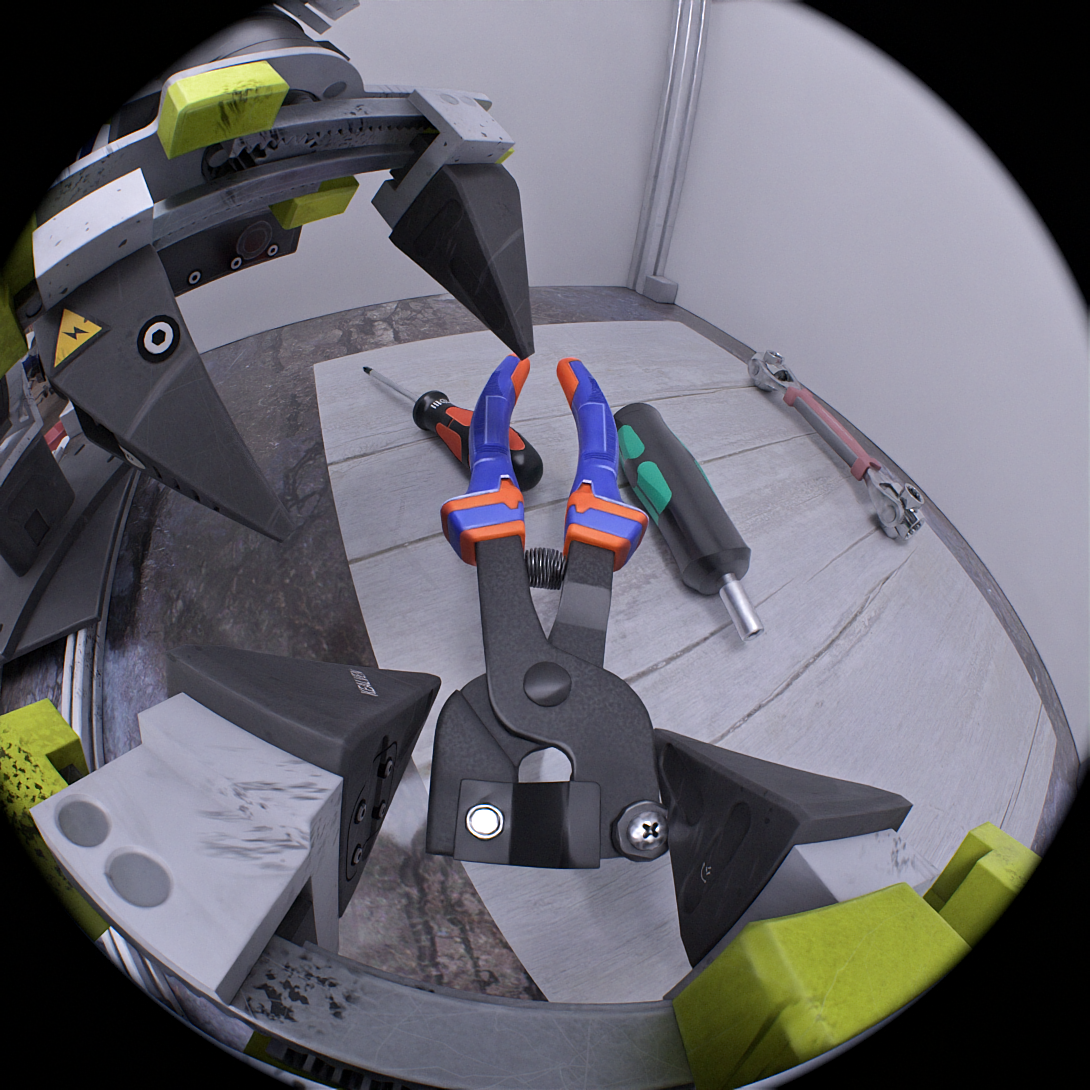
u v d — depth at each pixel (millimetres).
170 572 179
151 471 51
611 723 85
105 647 139
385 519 219
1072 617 138
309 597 185
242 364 345
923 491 323
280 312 399
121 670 135
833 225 295
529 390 322
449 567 203
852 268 304
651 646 184
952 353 237
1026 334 140
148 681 137
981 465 244
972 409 237
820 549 238
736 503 257
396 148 72
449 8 162
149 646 148
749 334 480
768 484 277
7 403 78
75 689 102
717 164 378
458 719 84
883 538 256
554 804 68
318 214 84
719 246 454
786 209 336
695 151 392
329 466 243
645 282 566
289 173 55
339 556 203
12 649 87
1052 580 169
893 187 197
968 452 256
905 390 309
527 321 108
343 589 190
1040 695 152
